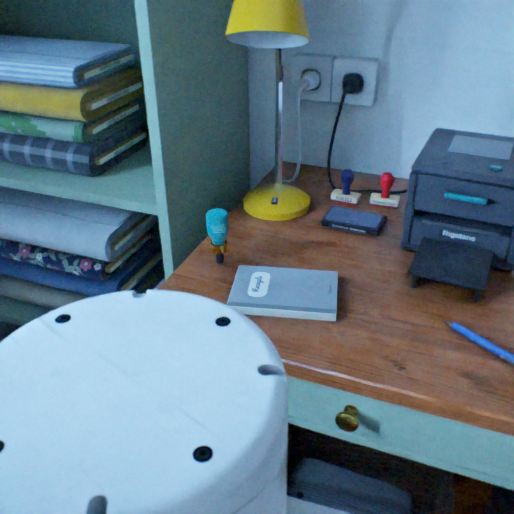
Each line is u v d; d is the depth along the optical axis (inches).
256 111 49.46
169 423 9.96
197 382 10.80
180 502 8.73
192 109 39.47
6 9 52.72
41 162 43.66
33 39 46.51
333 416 29.75
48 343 11.82
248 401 10.38
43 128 42.27
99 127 42.56
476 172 32.71
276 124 40.48
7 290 52.68
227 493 9.10
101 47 43.59
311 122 48.06
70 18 50.64
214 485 8.99
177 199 39.81
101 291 48.28
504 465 27.06
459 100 42.85
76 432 9.82
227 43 42.63
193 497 8.81
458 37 40.87
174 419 10.04
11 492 8.84
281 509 11.46
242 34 33.33
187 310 12.71
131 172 43.93
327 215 39.87
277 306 31.04
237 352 11.50
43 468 9.20
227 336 11.93
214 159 44.17
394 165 47.12
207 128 42.11
